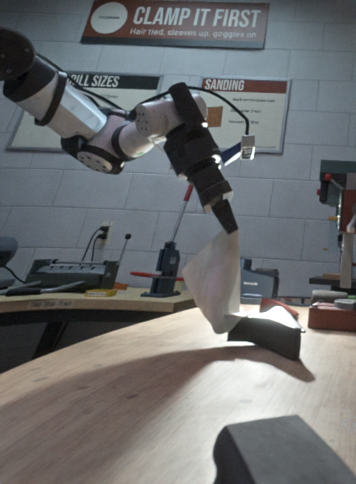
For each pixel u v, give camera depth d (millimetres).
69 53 2760
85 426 417
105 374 550
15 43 814
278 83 2583
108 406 453
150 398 466
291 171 2384
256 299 1280
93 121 949
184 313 1036
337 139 2434
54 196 2423
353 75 2577
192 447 365
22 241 2346
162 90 2622
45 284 1880
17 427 442
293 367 603
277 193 2344
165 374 545
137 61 2708
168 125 802
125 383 514
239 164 2419
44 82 867
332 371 596
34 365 616
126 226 2335
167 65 2684
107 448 376
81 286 1901
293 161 2404
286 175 2377
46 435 415
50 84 876
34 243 2337
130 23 2808
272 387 510
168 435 386
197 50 2710
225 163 828
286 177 2373
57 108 890
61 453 381
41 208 2403
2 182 2474
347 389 521
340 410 451
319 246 2230
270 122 2493
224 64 2661
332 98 2530
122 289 2034
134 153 941
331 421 421
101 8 2867
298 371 585
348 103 2512
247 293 1311
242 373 560
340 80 2570
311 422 416
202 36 2730
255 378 541
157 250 2278
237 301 781
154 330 813
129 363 592
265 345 713
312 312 942
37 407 476
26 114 2613
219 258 750
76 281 1874
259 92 2569
